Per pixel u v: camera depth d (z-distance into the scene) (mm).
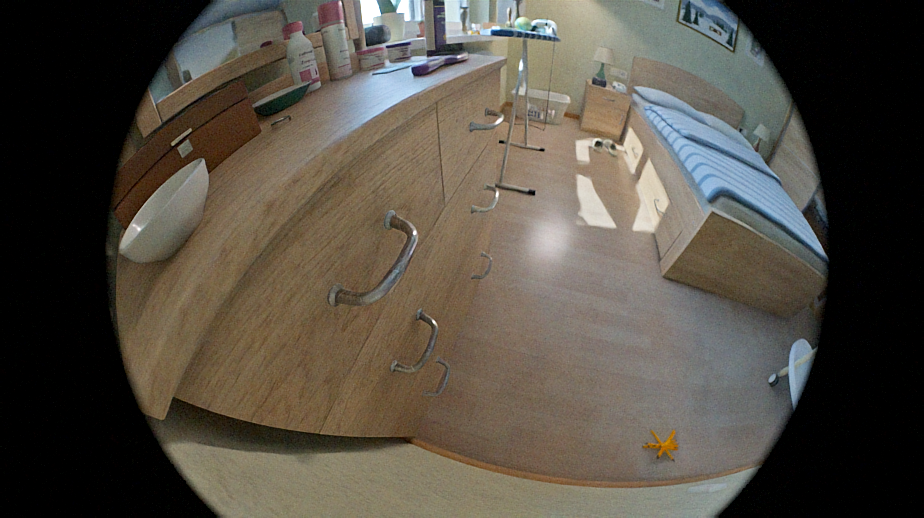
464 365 804
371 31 521
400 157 235
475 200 574
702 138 912
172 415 57
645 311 899
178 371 53
